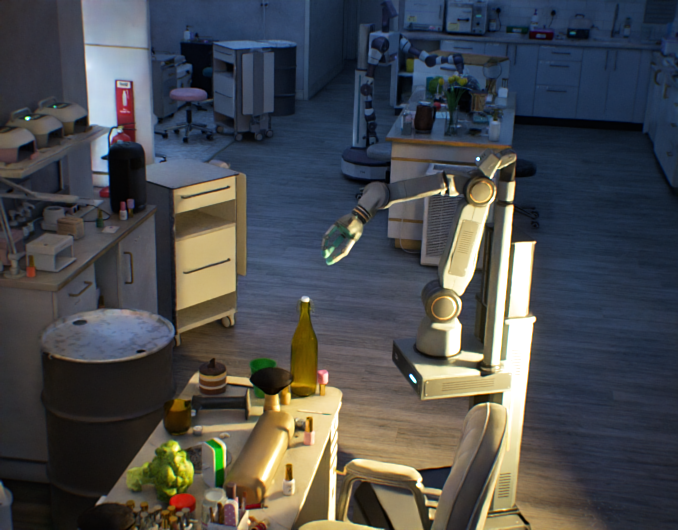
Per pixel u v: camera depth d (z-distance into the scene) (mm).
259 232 7204
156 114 10396
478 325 3482
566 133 10677
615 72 10673
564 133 10674
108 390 3515
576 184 8746
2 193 3960
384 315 5849
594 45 10597
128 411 3567
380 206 3160
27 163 3872
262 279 6327
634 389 5072
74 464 3623
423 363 3280
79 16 4925
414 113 7081
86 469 3616
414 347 3390
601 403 4915
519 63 10796
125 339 3680
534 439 4560
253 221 7441
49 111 4302
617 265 6810
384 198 3149
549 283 6441
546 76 10796
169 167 5364
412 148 6713
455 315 3289
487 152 3032
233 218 5401
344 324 5705
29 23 4331
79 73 4975
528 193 8424
